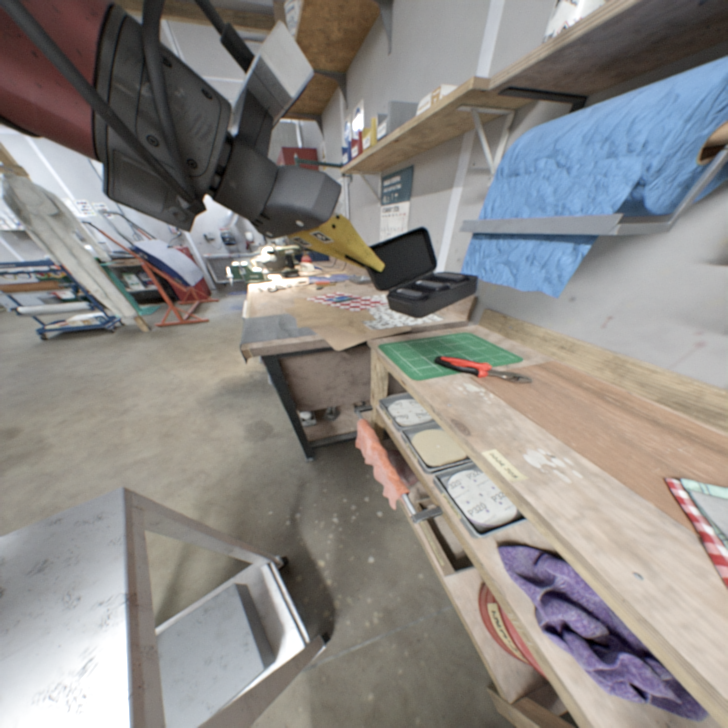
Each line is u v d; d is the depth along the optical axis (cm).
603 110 29.7
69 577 23.0
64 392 188.2
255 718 26.6
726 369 36.7
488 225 43.6
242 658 51.4
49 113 11.8
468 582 71.5
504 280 44.4
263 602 65.6
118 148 13.5
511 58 51.1
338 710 61.6
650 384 43.8
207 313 358.0
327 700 62.9
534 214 37.4
